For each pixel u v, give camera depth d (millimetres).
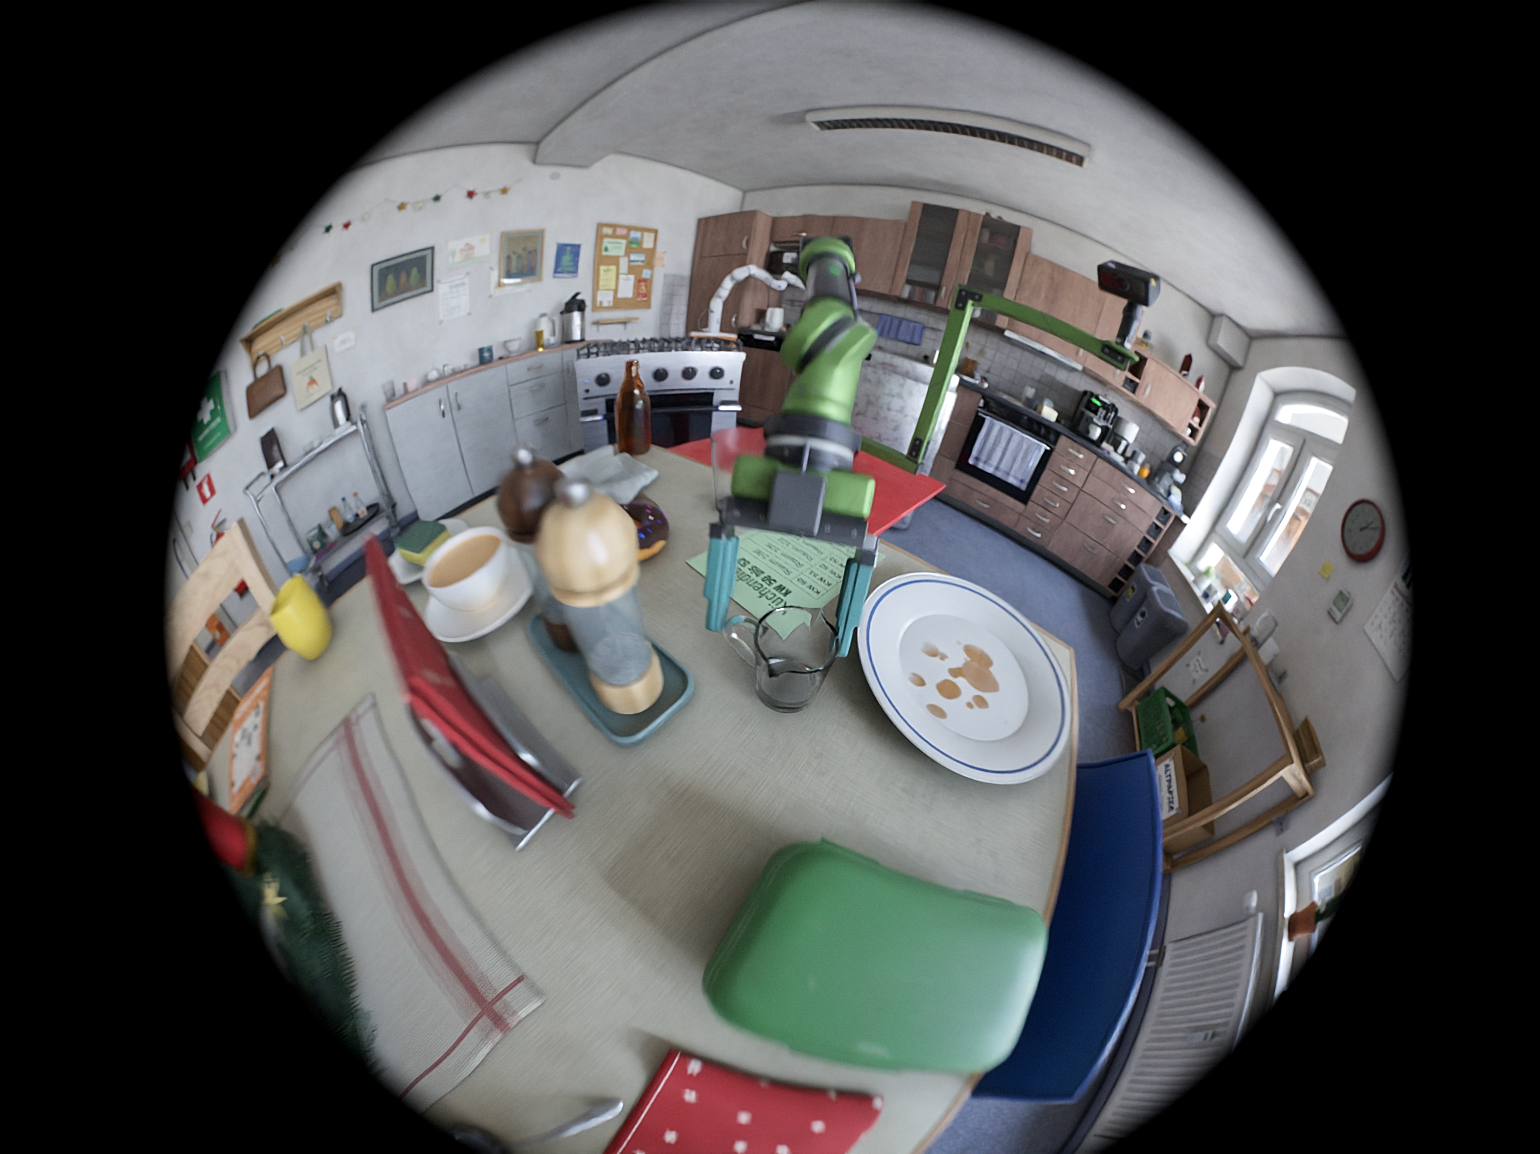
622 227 1402
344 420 609
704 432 1537
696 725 254
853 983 100
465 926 99
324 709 136
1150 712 1046
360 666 189
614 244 1481
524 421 1627
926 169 949
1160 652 1408
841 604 249
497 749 117
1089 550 1917
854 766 250
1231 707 676
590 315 1814
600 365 1097
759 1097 62
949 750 248
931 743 249
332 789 98
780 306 2572
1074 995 95
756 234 1778
